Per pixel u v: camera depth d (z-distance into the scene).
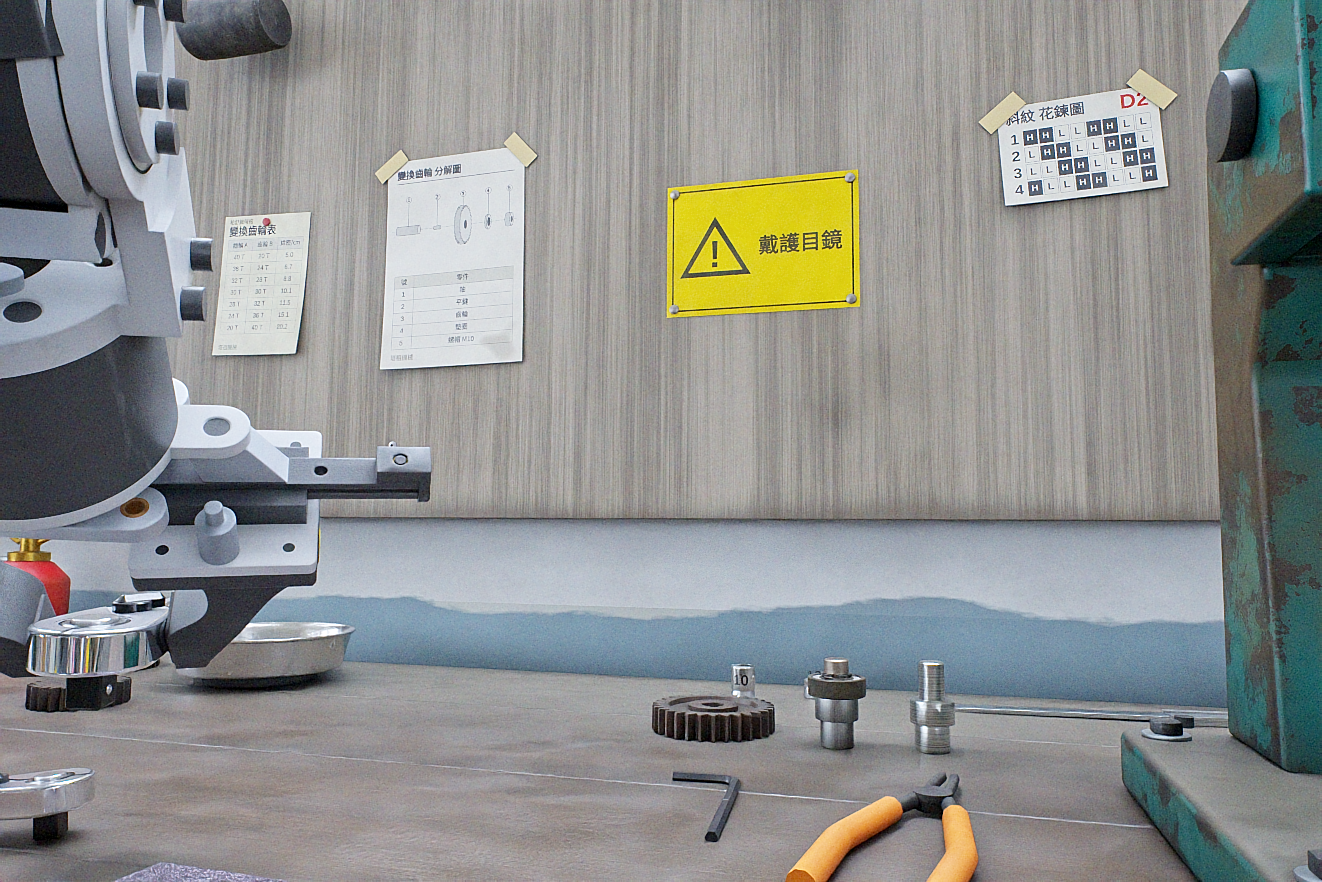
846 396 0.775
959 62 0.776
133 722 0.608
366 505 0.893
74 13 0.130
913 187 0.776
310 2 0.969
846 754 0.536
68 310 0.172
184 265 0.187
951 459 0.747
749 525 0.820
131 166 0.152
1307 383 0.406
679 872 0.347
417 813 0.416
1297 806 0.335
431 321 0.889
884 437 0.764
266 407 0.936
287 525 0.241
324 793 0.447
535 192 0.875
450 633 0.891
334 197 0.937
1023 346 0.740
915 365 0.762
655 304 0.830
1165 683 0.718
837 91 0.803
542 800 0.438
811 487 0.776
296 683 0.761
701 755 0.530
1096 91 0.743
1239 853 0.291
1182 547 0.724
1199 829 0.331
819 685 0.549
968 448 0.744
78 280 0.177
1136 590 0.730
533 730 0.594
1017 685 0.747
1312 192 0.318
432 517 0.873
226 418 0.226
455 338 0.880
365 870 0.346
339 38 0.954
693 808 0.428
